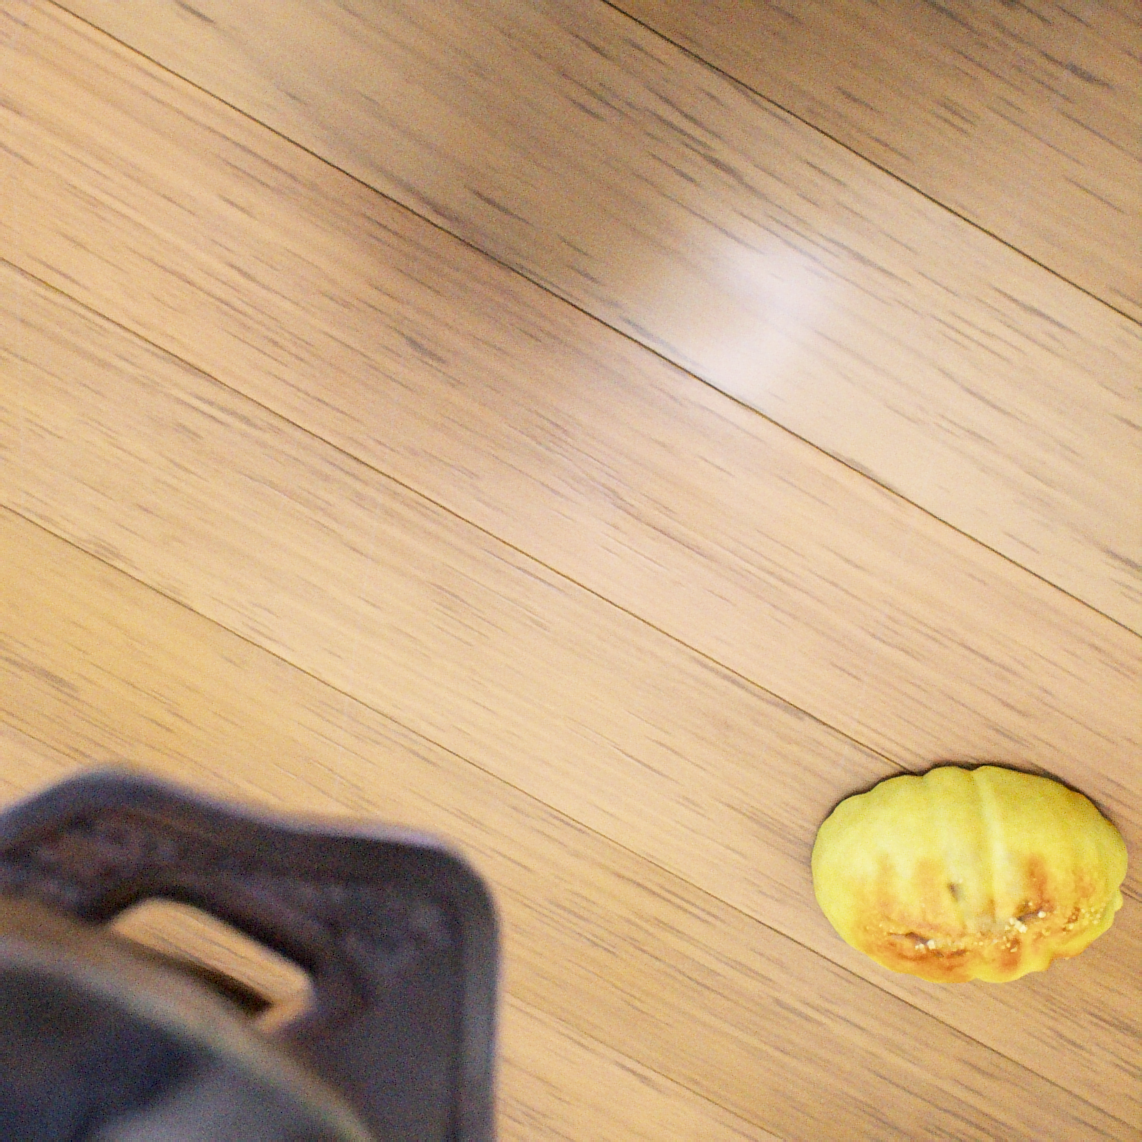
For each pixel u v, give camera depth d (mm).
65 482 230
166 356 219
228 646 237
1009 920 209
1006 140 192
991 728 225
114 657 241
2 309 220
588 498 219
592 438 216
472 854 247
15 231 215
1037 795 217
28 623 241
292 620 234
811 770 232
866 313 203
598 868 244
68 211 213
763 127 196
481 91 199
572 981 254
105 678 243
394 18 197
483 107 200
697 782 236
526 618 228
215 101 204
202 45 201
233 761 246
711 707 230
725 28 192
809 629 223
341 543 228
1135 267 196
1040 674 221
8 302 219
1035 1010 244
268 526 228
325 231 209
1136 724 222
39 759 251
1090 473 208
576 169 201
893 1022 249
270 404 220
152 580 234
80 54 204
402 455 221
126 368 221
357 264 210
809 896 241
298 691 239
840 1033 251
